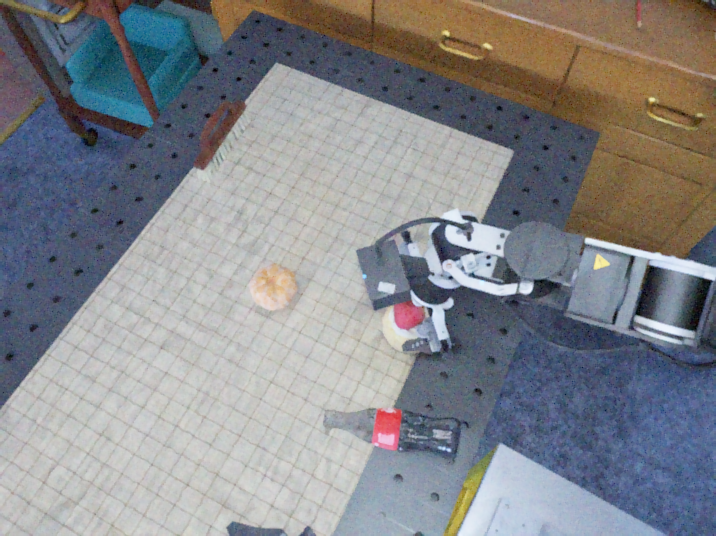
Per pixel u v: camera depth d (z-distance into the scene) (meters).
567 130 1.009
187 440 0.756
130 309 0.846
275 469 0.740
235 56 1.094
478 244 0.590
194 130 1.008
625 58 0.971
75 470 0.739
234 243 0.899
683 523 1.381
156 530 0.706
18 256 1.729
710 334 0.508
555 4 1.009
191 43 1.685
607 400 1.523
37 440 0.756
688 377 1.553
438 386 0.792
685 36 0.971
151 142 0.995
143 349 0.816
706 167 1.093
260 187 0.949
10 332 0.829
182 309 0.846
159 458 0.746
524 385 1.543
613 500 1.406
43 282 0.867
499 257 0.647
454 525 1.243
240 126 1.005
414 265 0.644
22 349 0.817
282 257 0.887
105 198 0.940
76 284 0.866
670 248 1.317
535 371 1.561
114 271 0.875
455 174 0.962
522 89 1.136
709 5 0.983
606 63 1.008
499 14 1.009
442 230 0.619
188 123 1.016
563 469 1.441
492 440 1.475
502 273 0.639
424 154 0.982
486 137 1.001
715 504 1.401
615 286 0.548
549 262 0.561
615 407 1.514
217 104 1.037
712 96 0.969
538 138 1.000
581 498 0.968
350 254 0.889
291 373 0.800
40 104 2.016
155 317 0.840
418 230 0.910
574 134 1.004
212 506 0.719
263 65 1.083
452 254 0.604
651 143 1.104
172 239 0.902
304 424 0.767
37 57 1.576
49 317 0.840
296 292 0.826
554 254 0.563
